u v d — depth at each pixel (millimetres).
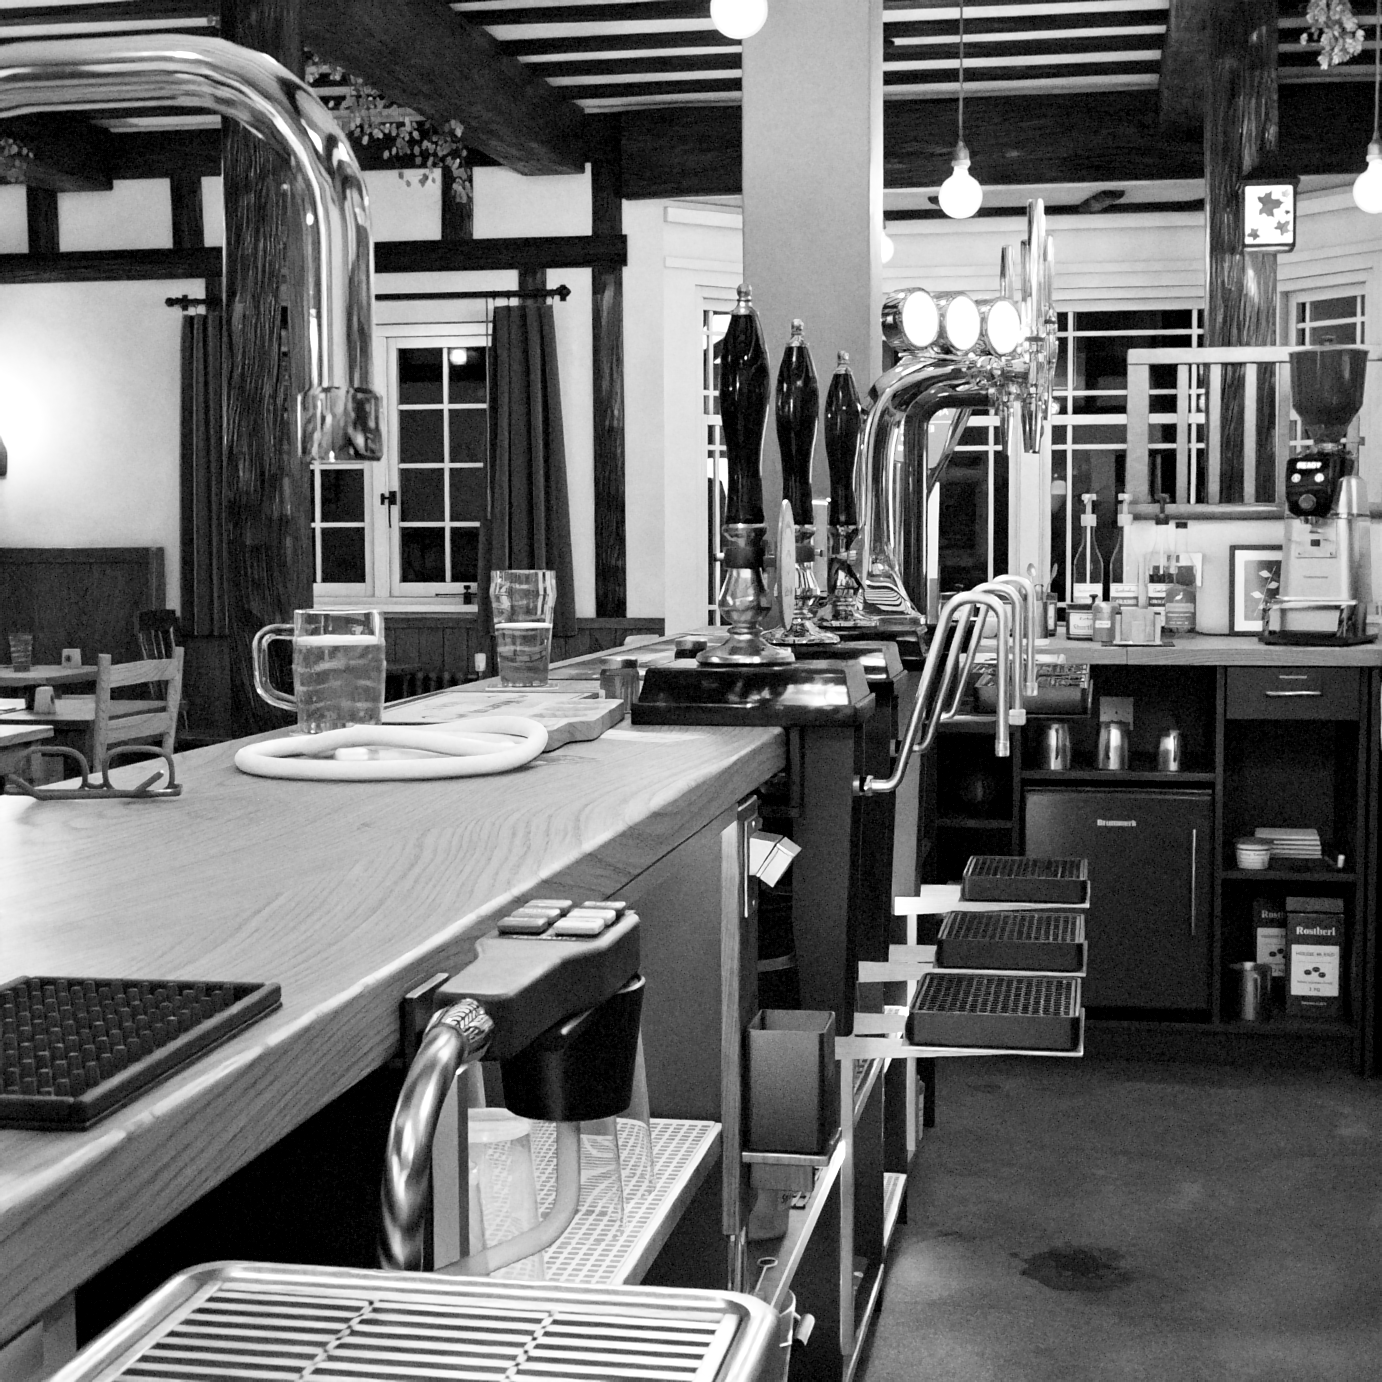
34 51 601
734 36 3758
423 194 9075
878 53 4493
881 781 2350
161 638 9108
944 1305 3600
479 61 7413
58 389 9443
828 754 2305
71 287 9397
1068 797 5130
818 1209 2730
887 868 2825
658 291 8919
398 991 1034
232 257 5809
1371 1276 3729
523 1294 735
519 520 8972
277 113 587
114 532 9442
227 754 2015
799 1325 2850
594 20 7253
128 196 9318
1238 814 5636
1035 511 9302
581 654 8875
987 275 9256
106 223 9346
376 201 9115
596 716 2160
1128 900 5121
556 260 8972
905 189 8703
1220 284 6482
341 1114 1160
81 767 1669
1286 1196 4179
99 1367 674
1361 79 8349
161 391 9355
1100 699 5662
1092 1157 4446
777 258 4407
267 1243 1173
